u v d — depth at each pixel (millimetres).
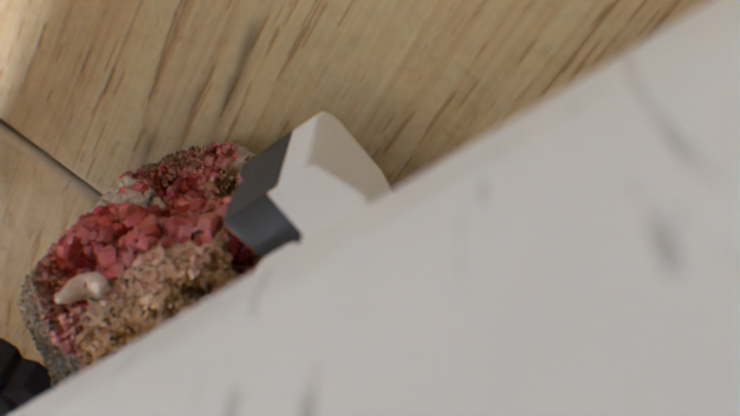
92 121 156
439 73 128
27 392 126
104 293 102
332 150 91
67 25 148
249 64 139
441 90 129
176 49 143
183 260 100
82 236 115
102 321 101
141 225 104
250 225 88
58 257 114
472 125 130
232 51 139
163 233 103
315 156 85
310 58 135
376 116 135
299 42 134
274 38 135
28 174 168
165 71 145
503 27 122
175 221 103
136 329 99
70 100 156
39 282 112
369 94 134
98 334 101
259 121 144
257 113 143
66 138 160
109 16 144
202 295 101
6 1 150
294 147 90
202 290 101
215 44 140
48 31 150
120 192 131
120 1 142
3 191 173
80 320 103
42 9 149
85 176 163
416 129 134
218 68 142
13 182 171
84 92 154
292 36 134
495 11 121
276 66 138
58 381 123
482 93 127
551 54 121
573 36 119
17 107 161
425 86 130
